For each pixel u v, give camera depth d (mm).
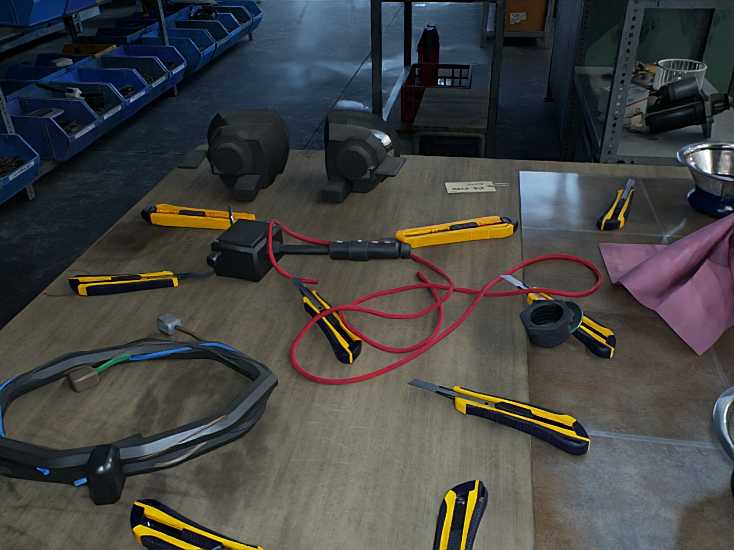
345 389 612
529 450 545
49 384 626
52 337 688
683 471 523
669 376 617
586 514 490
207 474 530
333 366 640
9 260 2434
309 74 4482
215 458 544
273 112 972
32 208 2800
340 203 945
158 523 483
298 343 672
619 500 500
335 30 5619
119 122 3516
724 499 500
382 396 603
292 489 516
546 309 667
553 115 3683
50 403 604
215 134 973
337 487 517
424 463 536
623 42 1660
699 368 626
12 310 2160
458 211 916
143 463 520
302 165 1065
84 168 3159
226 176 972
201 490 517
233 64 4735
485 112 2384
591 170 1027
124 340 682
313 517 494
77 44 4019
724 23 2590
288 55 4928
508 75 4371
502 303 726
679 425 565
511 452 544
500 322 696
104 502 499
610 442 549
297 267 798
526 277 767
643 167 1032
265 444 556
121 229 889
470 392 589
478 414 576
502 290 747
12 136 2688
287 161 1081
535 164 1051
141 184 2991
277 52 5010
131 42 4233
